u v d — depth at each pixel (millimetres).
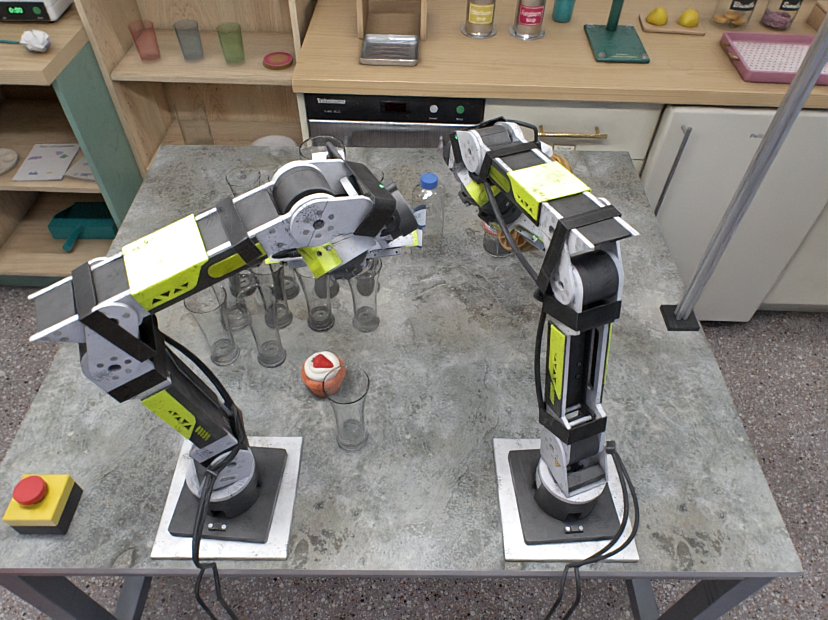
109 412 1010
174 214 1357
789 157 1616
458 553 863
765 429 1878
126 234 1309
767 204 1734
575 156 1536
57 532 865
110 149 1835
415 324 1150
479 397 1042
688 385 1066
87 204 2376
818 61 779
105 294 550
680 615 1117
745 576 867
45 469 939
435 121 1600
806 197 1712
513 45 1631
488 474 945
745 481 944
